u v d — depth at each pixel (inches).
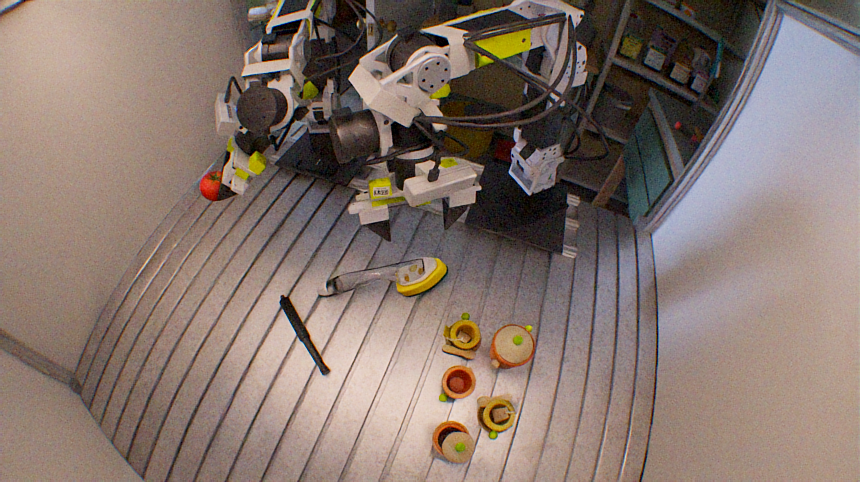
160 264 23.37
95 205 17.28
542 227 27.52
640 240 28.81
